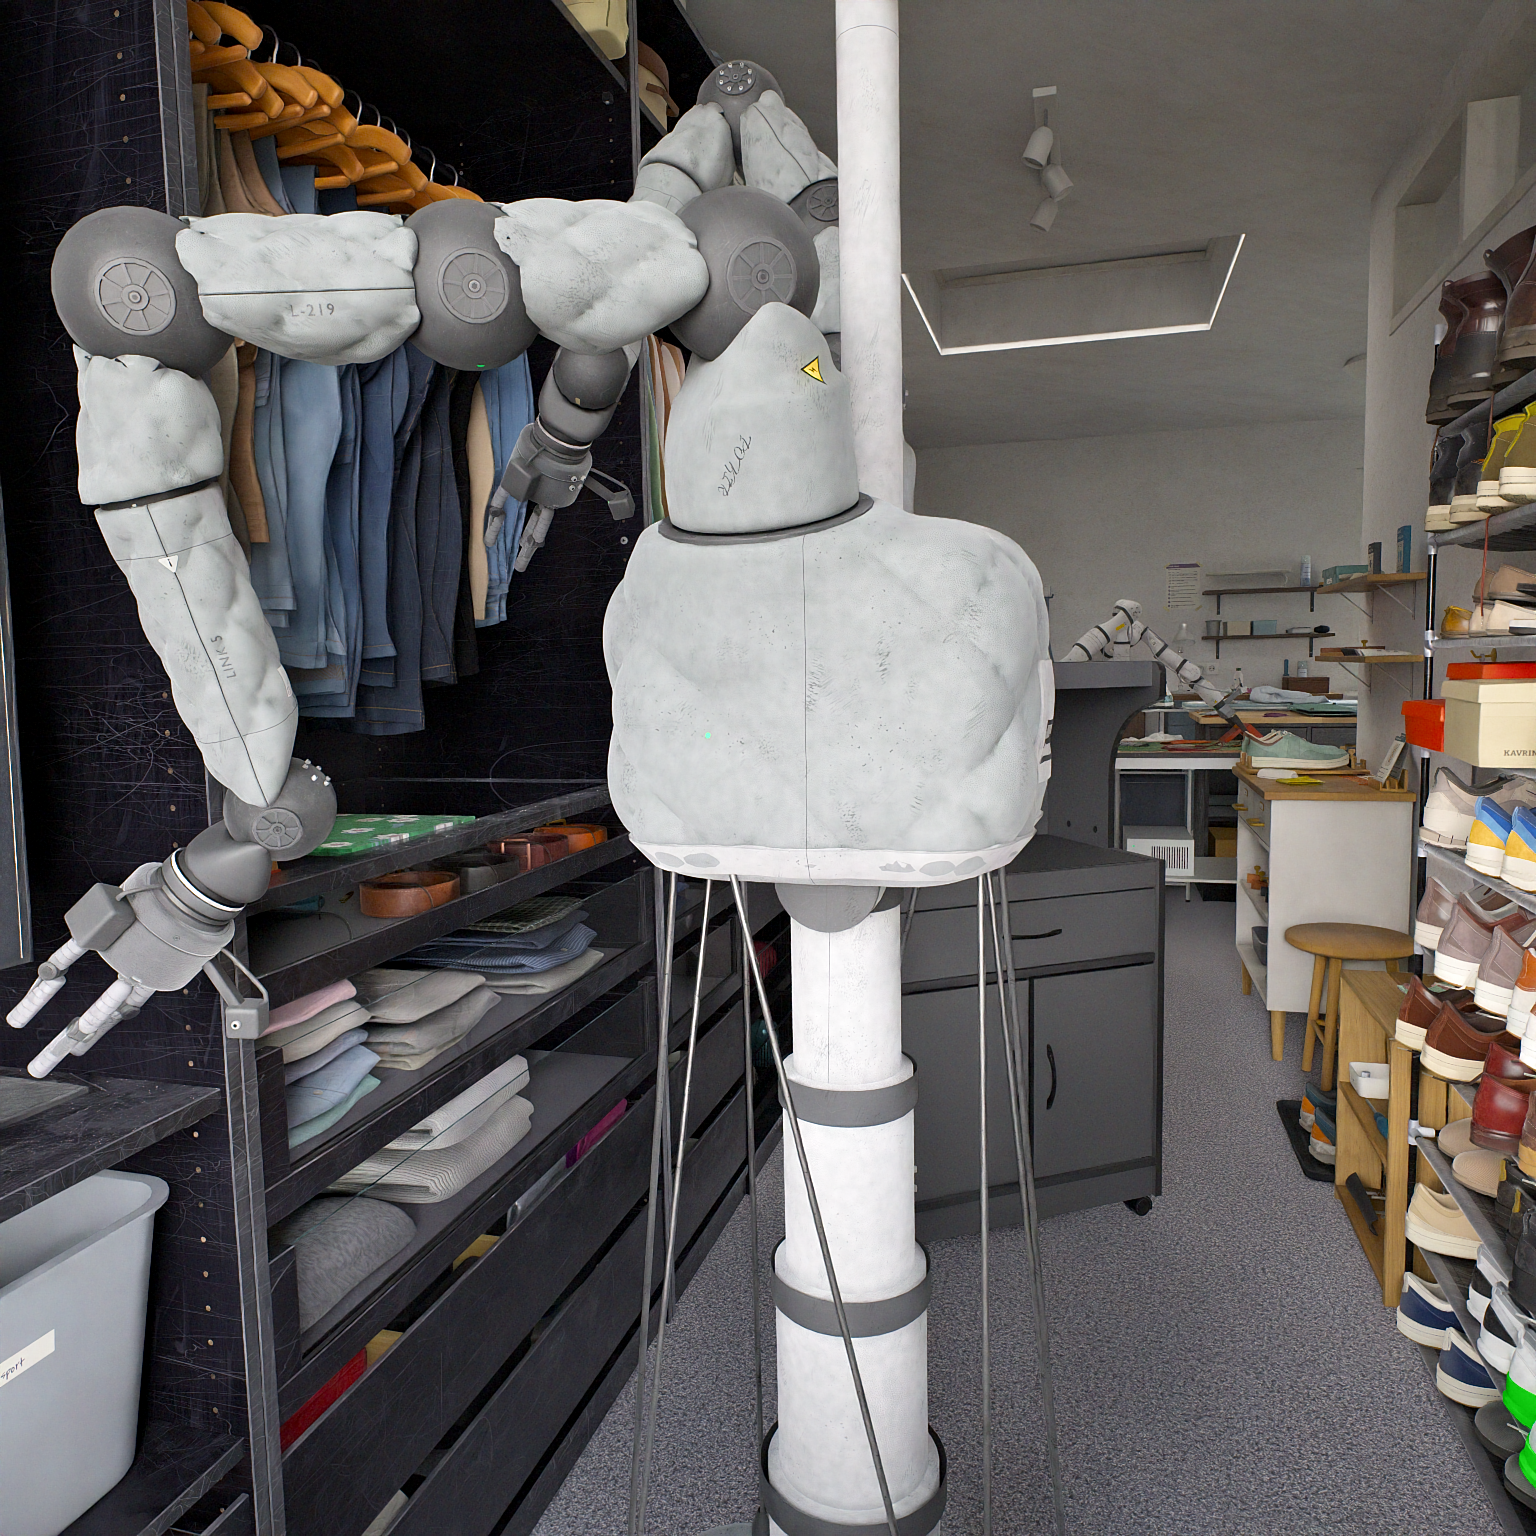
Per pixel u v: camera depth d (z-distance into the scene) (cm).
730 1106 235.6
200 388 70.5
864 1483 98.3
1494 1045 157.3
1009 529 768.3
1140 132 312.3
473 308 70.4
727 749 83.6
